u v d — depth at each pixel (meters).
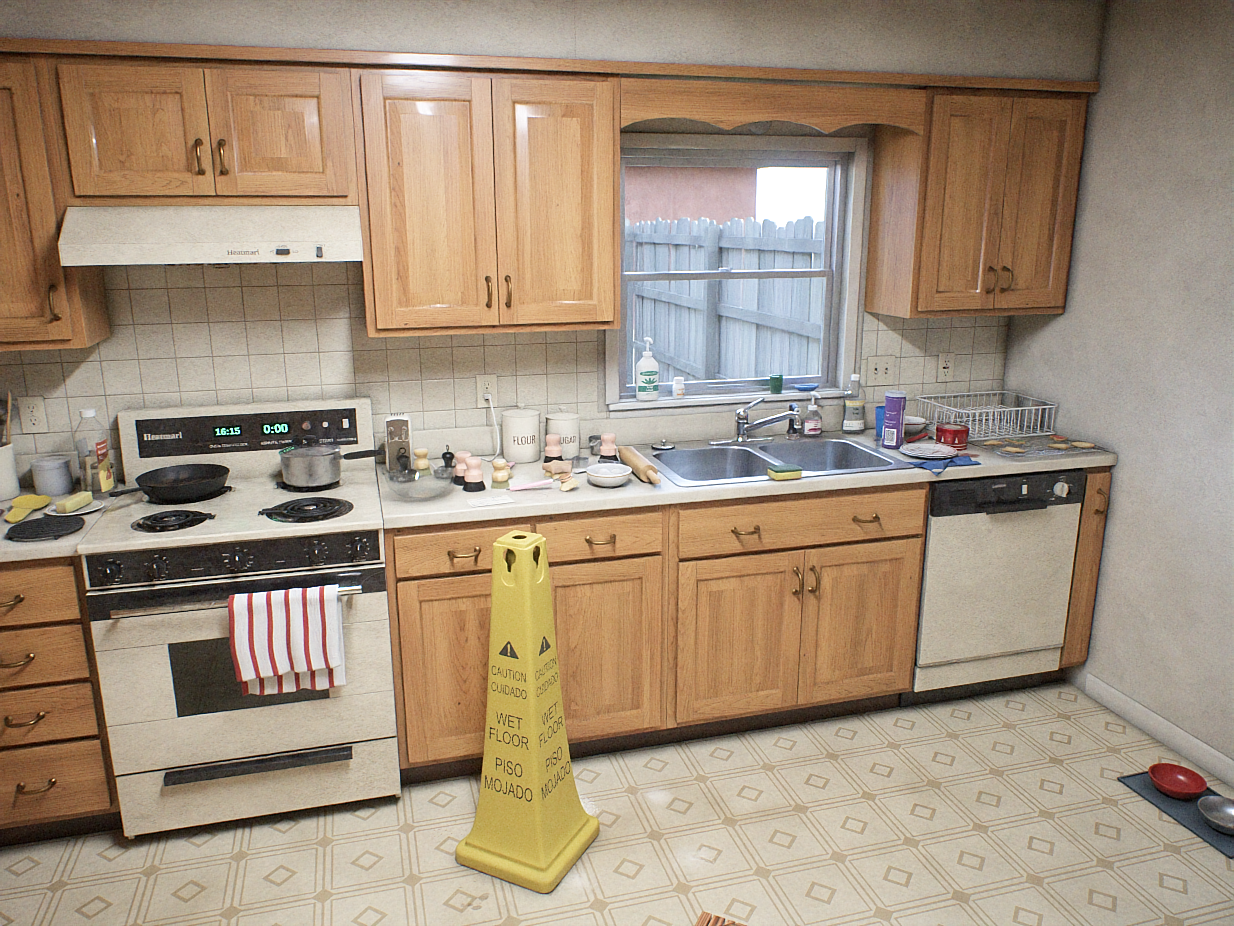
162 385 2.933
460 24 2.612
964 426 3.335
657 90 2.828
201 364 2.949
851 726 3.237
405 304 2.773
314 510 2.605
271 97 2.545
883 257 3.380
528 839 2.469
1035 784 2.896
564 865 2.490
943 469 3.051
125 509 2.659
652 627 2.903
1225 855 2.562
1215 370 2.837
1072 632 3.374
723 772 2.971
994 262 3.267
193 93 2.485
